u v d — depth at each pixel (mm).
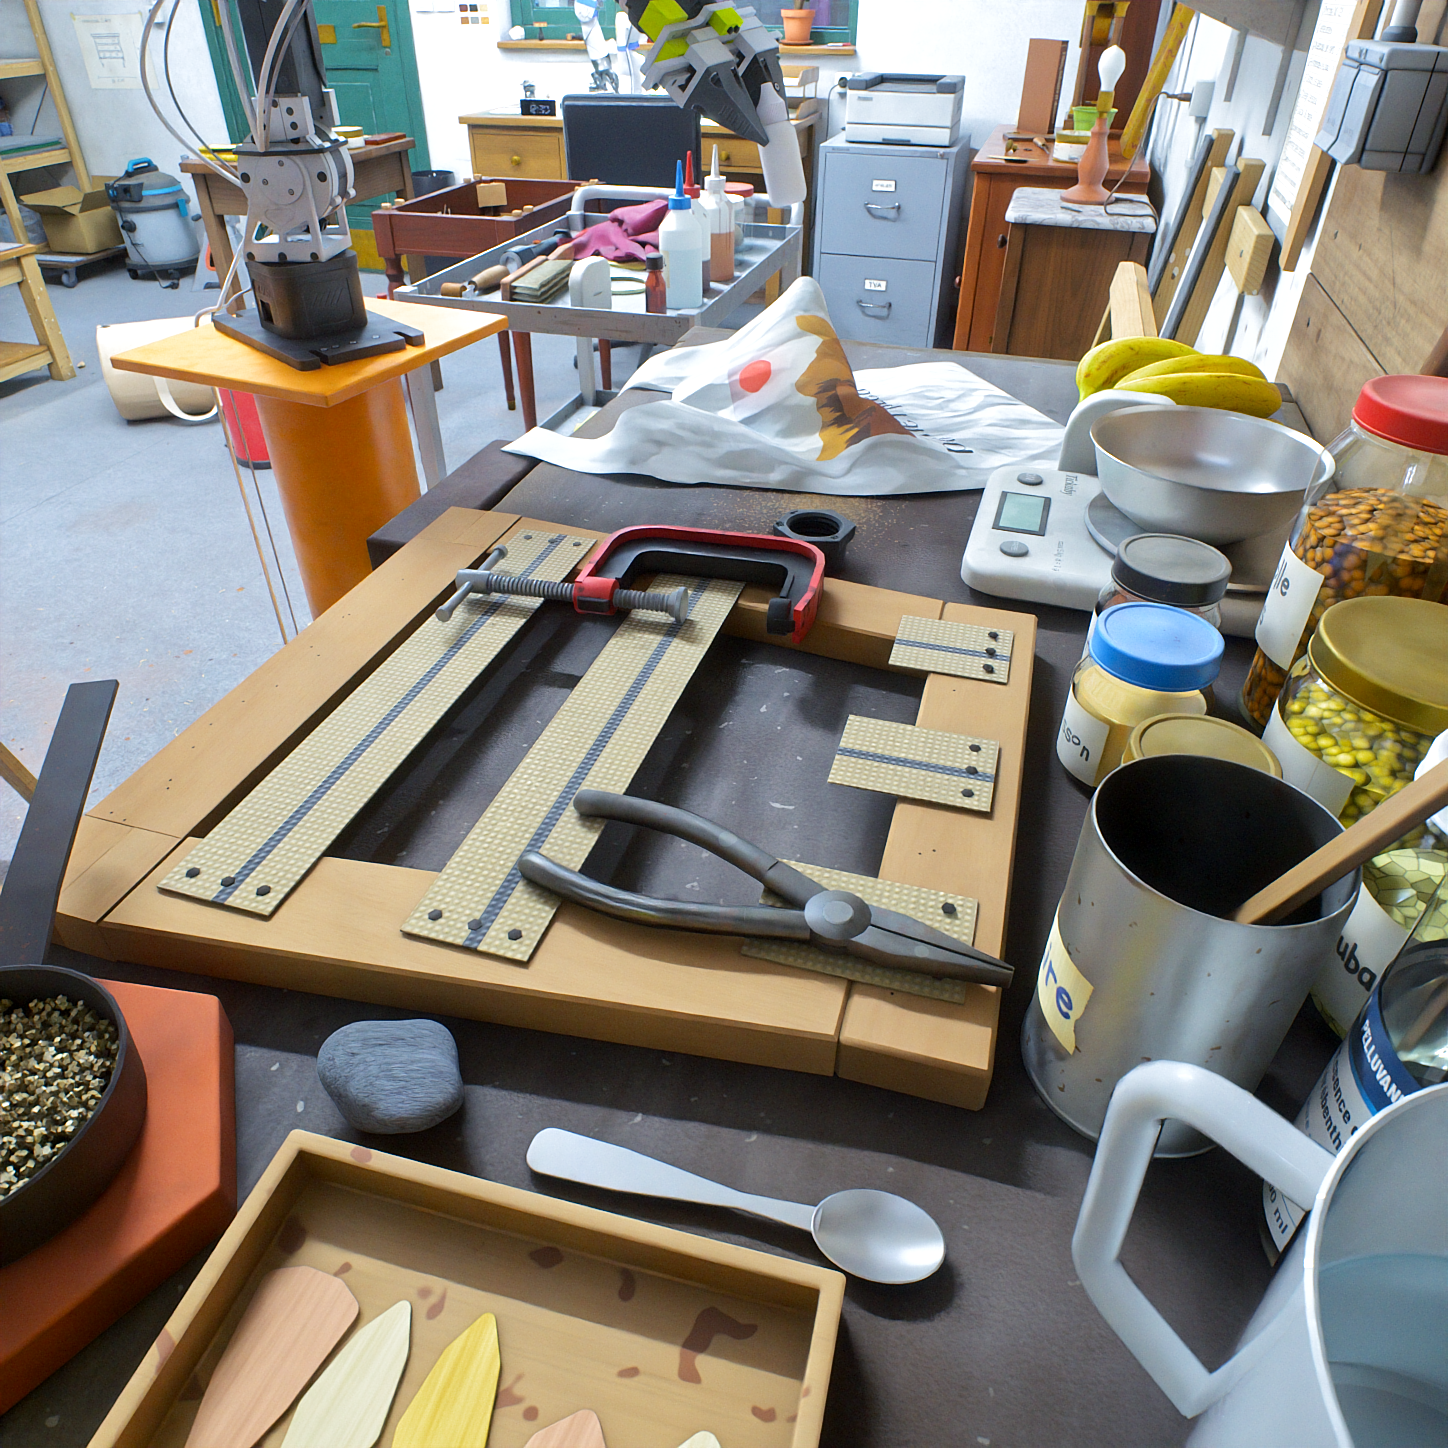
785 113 823
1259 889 326
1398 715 361
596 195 1930
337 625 538
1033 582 585
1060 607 595
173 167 4902
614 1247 286
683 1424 258
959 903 379
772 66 838
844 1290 289
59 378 3650
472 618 541
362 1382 263
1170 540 508
